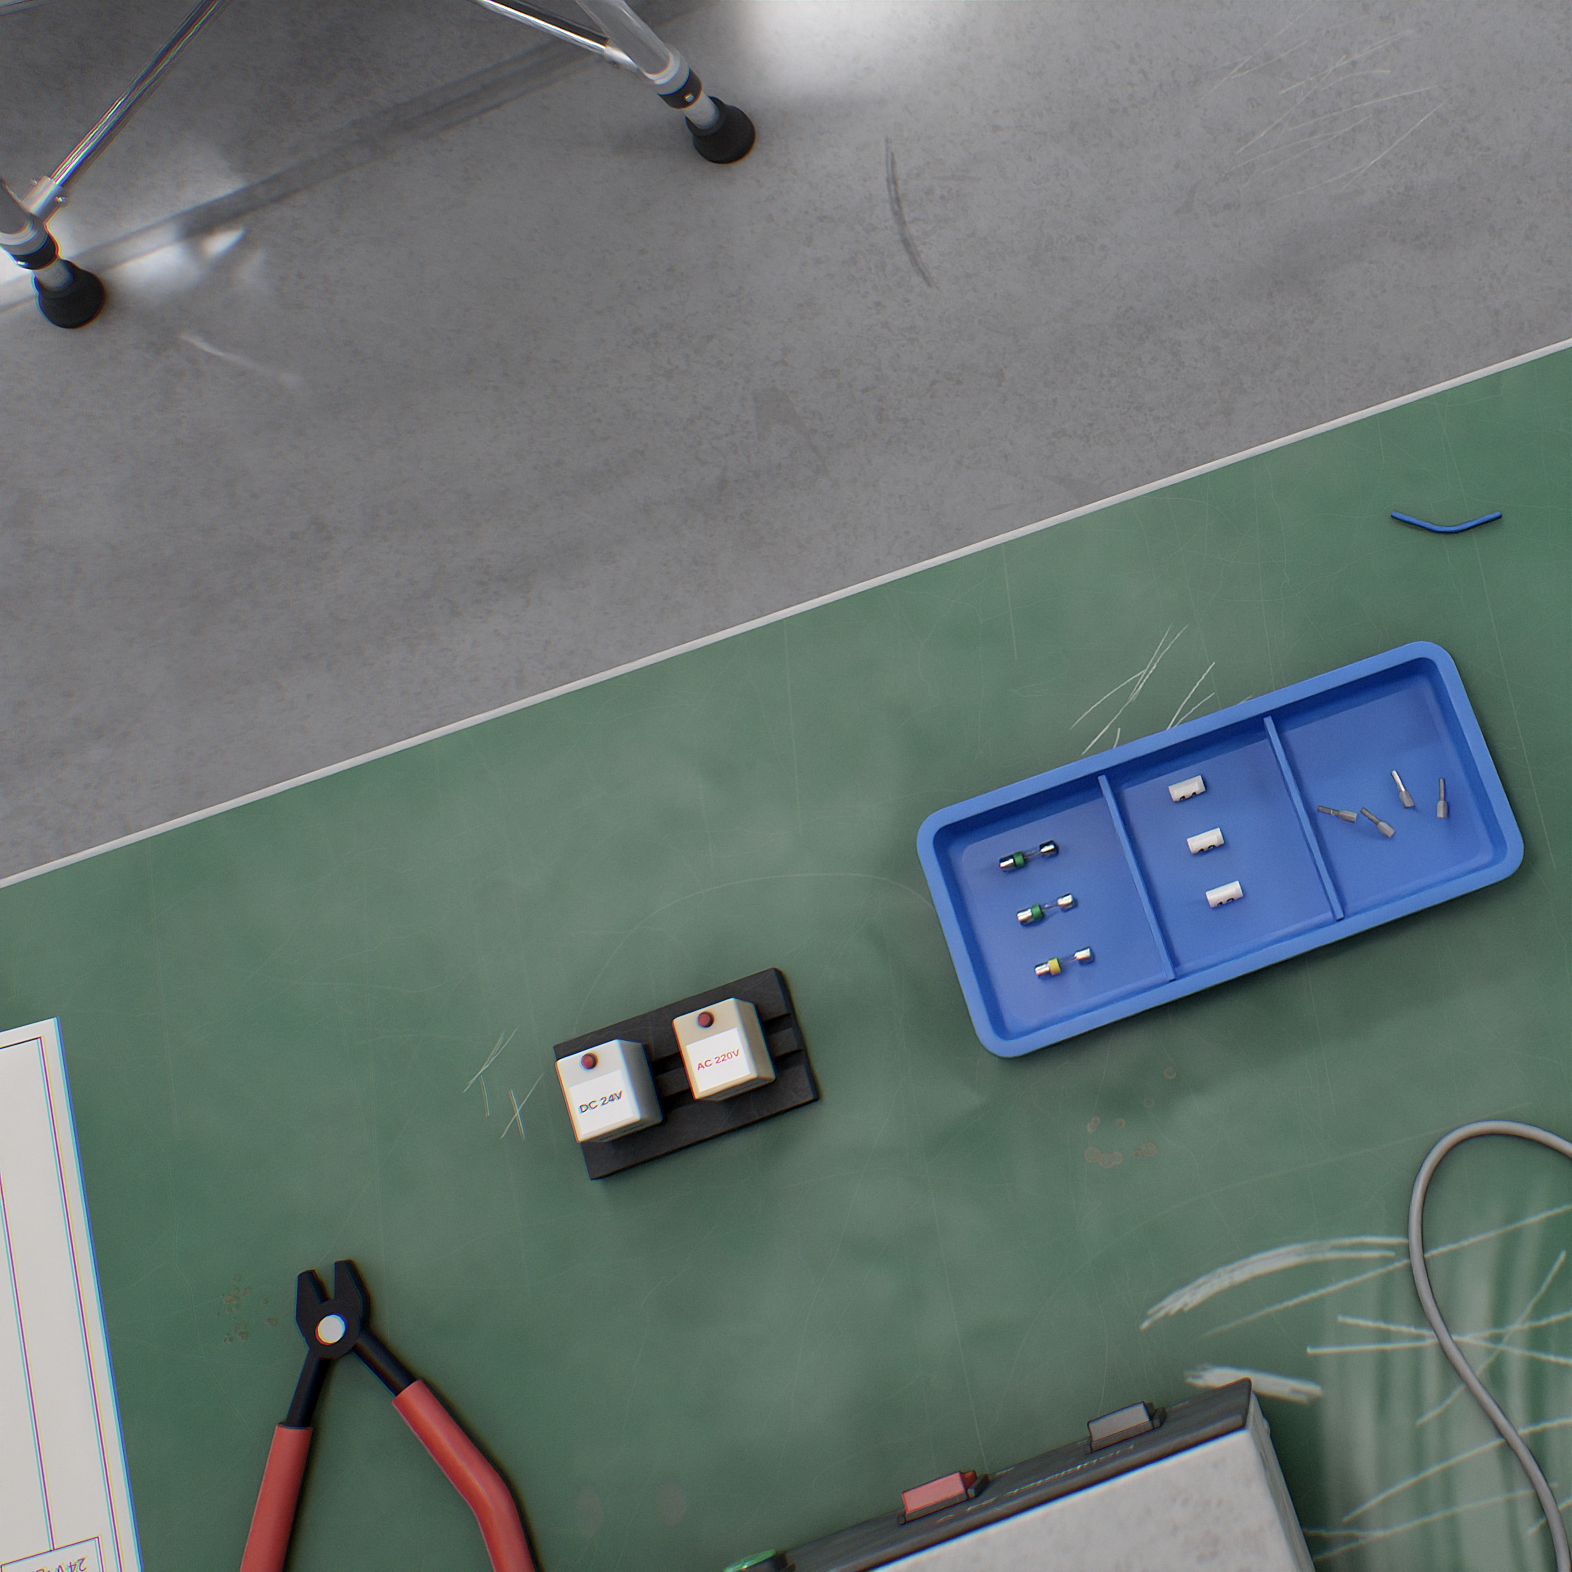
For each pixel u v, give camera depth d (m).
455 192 1.816
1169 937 0.830
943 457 1.762
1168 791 0.843
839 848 0.840
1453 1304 0.801
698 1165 0.813
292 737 1.711
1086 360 1.781
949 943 0.810
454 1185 0.811
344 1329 0.789
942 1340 0.798
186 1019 0.826
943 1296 0.802
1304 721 0.848
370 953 0.831
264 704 1.717
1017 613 0.861
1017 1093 0.819
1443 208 1.811
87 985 0.829
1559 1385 0.794
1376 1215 0.808
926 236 1.806
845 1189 0.811
